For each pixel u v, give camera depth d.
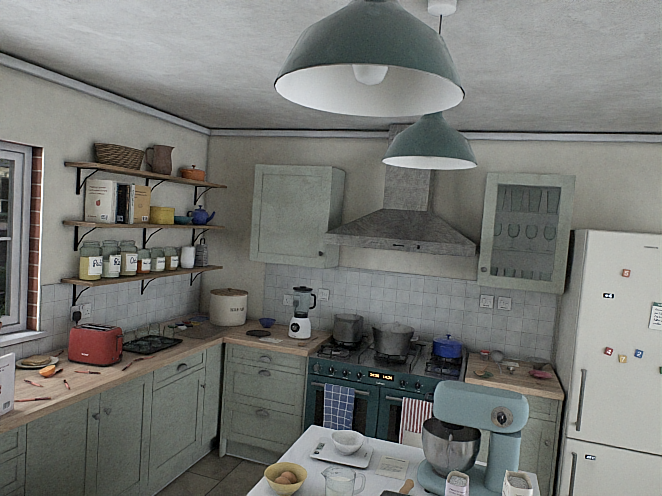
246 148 3.977
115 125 3.086
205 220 3.819
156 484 2.993
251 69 2.322
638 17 1.494
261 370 3.351
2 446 1.920
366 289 3.683
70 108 2.752
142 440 2.727
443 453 1.578
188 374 3.114
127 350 2.877
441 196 3.484
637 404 2.538
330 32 0.646
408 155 1.394
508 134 3.276
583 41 1.706
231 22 1.767
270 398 3.353
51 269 2.728
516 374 3.009
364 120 3.294
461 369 3.139
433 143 1.383
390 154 1.451
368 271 3.672
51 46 2.195
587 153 3.171
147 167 3.406
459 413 1.592
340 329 3.476
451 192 3.461
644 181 3.073
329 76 0.859
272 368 3.331
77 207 2.861
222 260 4.091
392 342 3.182
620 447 2.597
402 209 3.313
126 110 3.165
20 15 1.849
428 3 1.478
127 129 3.189
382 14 0.646
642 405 2.530
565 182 2.930
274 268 3.927
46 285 2.695
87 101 2.861
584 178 3.182
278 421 3.340
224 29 1.839
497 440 1.566
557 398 2.715
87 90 2.793
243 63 2.239
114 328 2.678
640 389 2.531
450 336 3.493
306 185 3.483
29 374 2.401
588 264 2.587
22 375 2.381
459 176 3.439
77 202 2.858
